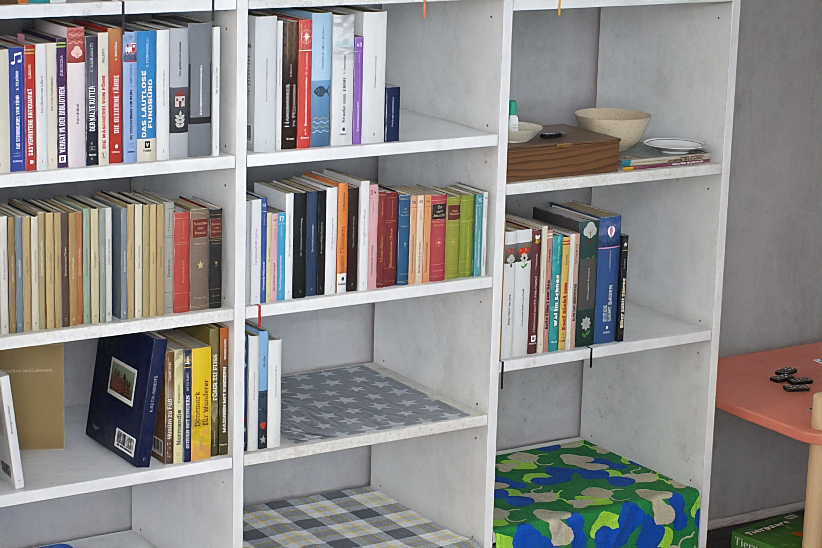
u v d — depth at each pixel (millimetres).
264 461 3522
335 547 3787
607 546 3968
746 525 4581
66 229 3253
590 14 4225
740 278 4595
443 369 3865
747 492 4744
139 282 3339
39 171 3199
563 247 3790
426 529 3891
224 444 3491
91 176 3242
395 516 3955
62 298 3275
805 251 4684
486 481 3784
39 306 3261
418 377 3941
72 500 3822
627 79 4143
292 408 3758
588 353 3853
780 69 4531
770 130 4552
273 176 3907
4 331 3235
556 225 3862
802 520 4408
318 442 3575
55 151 3218
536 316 3793
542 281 3782
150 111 3290
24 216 3229
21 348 3450
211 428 3474
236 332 3438
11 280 3222
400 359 3989
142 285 3348
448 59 3748
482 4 3641
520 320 3772
